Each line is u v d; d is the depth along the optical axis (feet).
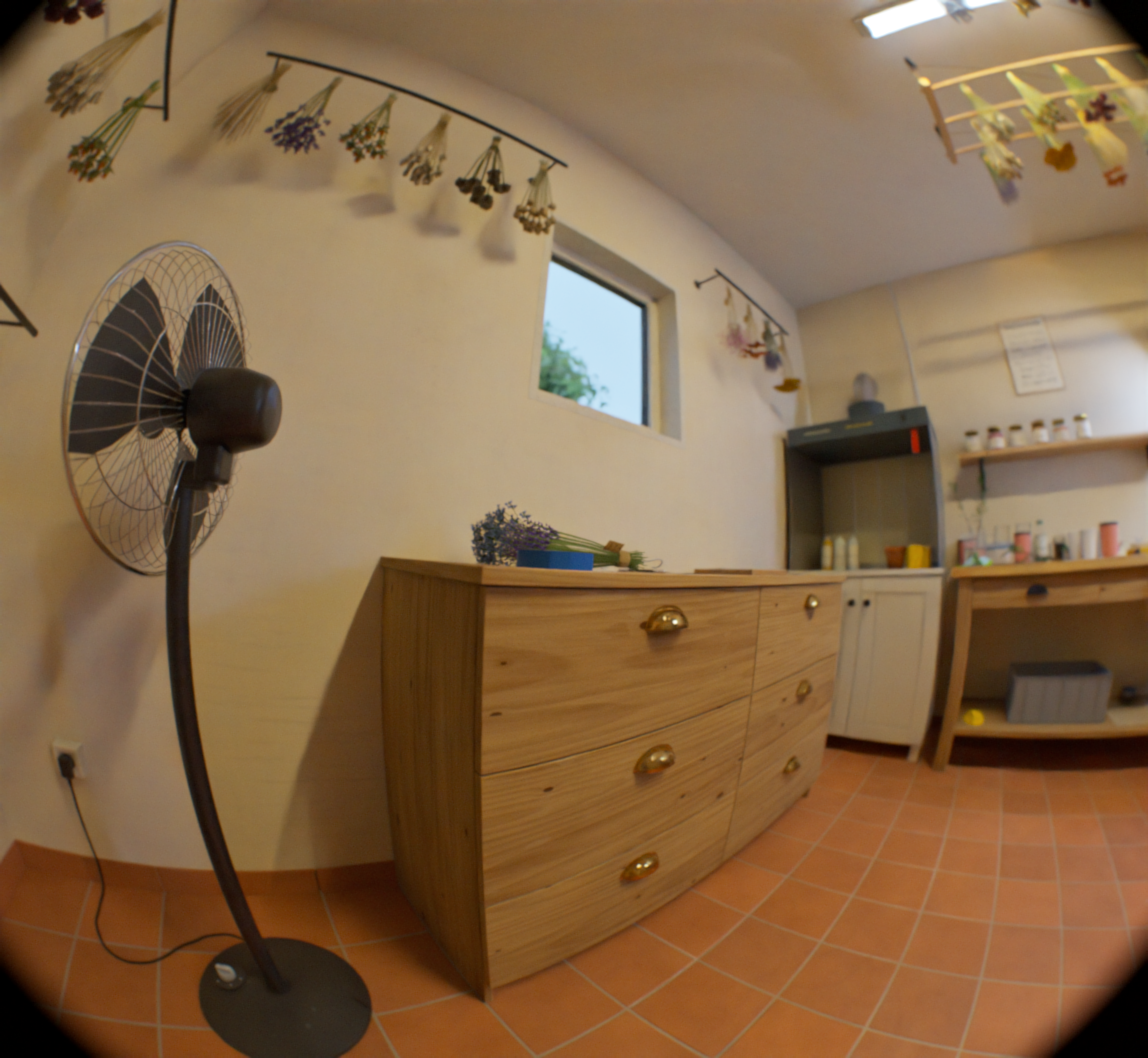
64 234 1.116
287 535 2.408
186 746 1.070
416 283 3.055
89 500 1.519
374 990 1.216
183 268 1.874
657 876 2.126
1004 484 4.692
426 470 3.060
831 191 4.701
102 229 1.349
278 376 2.398
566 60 3.234
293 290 2.437
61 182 0.813
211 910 1.314
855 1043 0.602
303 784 2.206
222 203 1.985
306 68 2.167
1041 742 3.115
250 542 2.247
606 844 1.885
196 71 1.430
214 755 1.856
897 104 2.686
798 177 4.631
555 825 1.705
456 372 3.253
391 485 2.887
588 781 1.849
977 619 4.823
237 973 0.864
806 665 3.493
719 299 5.971
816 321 7.807
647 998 1.381
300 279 2.465
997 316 4.637
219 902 1.431
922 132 2.921
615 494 4.204
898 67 2.132
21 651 1.022
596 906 1.801
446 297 3.220
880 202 4.549
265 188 2.192
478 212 3.438
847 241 5.707
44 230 0.896
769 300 7.310
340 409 2.678
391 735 2.458
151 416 1.209
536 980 1.558
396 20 2.371
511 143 3.727
